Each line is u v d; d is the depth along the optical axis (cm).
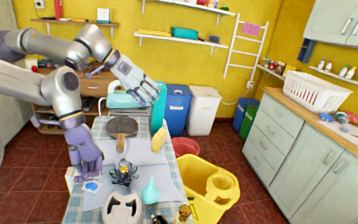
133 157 64.4
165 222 42.5
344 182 93.4
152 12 187.7
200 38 196.1
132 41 197.9
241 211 141.1
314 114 124.4
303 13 178.0
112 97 91.4
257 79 255.6
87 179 38.8
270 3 206.2
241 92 260.3
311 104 127.6
